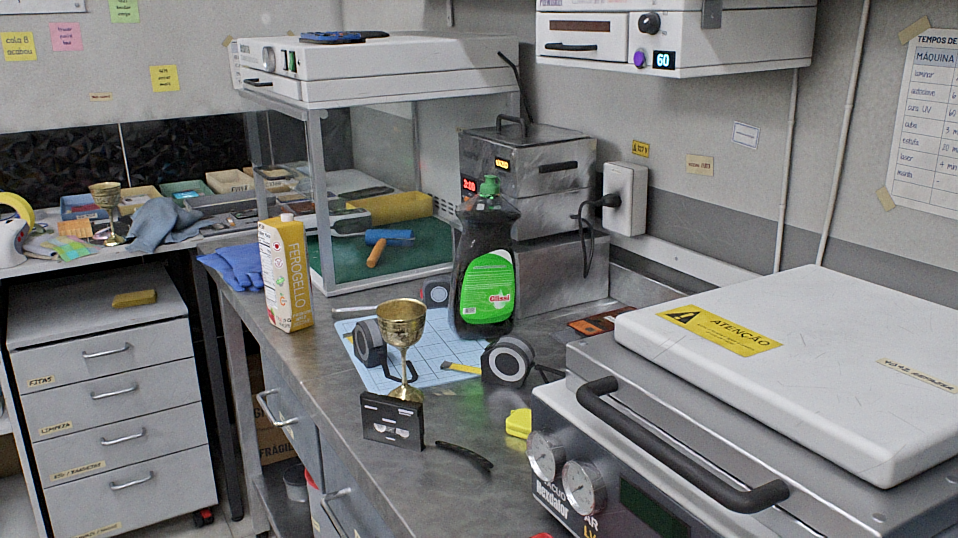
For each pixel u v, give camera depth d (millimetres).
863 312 782
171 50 2325
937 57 891
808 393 628
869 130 984
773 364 678
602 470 729
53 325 1898
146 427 2016
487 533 834
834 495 552
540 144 1346
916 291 968
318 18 2511
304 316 1358
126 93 2296
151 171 2381
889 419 587
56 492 1948
